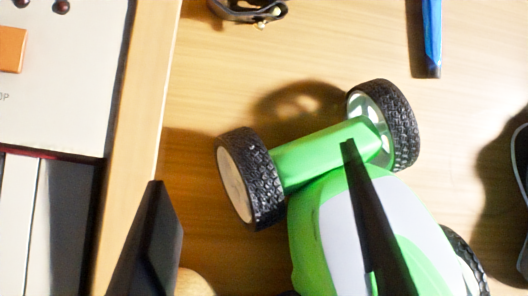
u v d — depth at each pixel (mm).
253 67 333
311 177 296
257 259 334
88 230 292
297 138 340
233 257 330
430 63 355
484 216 377
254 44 333
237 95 330
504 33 381
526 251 364
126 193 249
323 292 286
